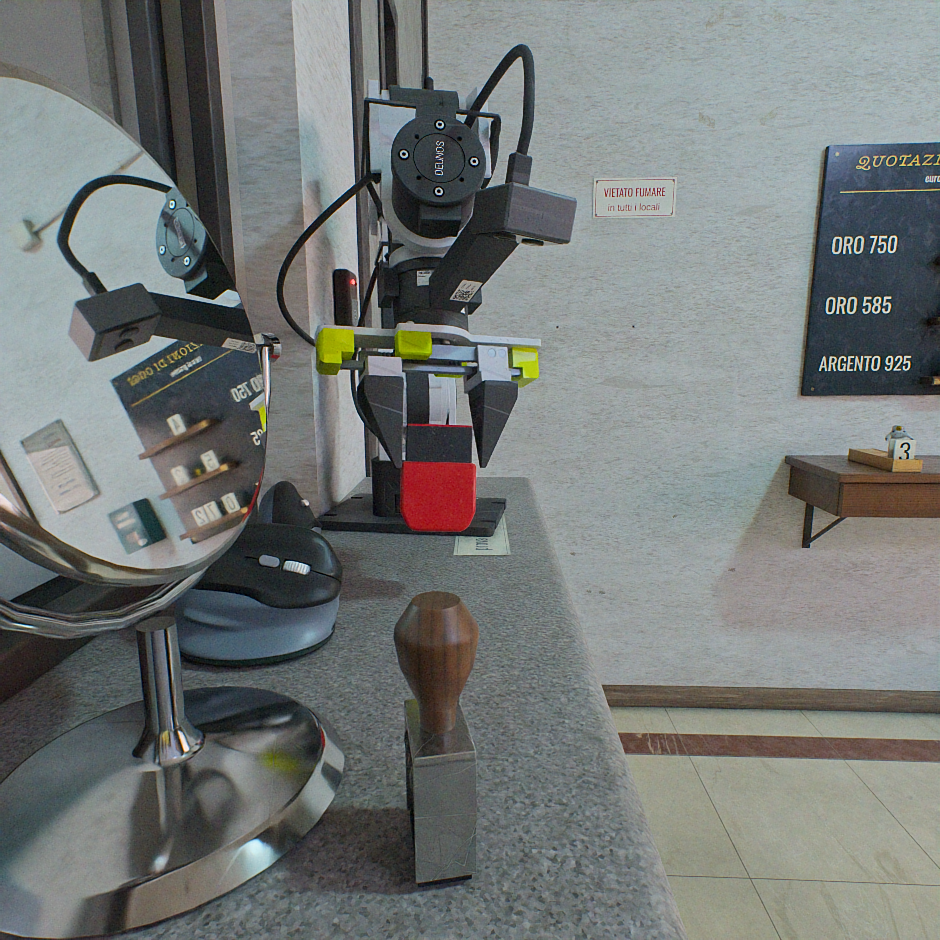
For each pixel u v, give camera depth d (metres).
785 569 2.048
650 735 1.981
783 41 1.772
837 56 1.775
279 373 0.633
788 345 1.919
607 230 1.874
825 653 2.096
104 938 0.192
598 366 1.947
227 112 0.590
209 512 0.243
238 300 0.293
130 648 0.378
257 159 0.597
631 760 1.860
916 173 1.806
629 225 1.870
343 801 0.247
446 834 0.203
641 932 0.192
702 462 1.992
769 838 1.567
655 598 2.079
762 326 1.911
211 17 0.567
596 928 0.193
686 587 2.069
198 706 0.288
